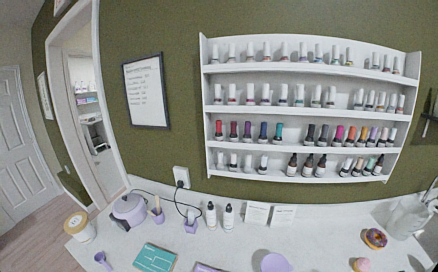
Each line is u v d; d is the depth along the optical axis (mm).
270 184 501
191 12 381
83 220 350
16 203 665
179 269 326
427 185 257
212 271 306
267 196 523
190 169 583
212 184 578
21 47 735
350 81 312
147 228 476
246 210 501
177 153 574
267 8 324
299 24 315
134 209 471
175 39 424
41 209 965
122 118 609
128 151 674
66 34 668
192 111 492
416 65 178
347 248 296
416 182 286
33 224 716
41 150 1153
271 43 349
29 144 986
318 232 405
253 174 431
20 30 649
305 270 279
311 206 465
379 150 284
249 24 353
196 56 425
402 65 226
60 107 906
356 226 365
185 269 328
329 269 253
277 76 374
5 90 644
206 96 414
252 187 527
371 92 273
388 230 271
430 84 189
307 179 383
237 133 463
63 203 1210
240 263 347
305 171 397
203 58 369
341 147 326
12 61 666
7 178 628
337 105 345
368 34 252
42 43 726
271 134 432
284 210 448
